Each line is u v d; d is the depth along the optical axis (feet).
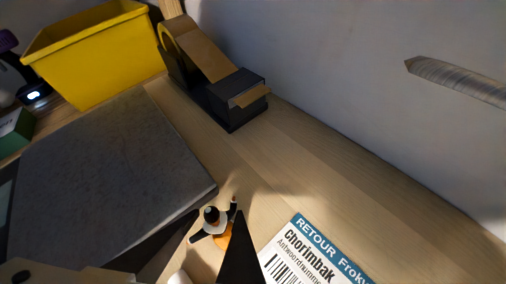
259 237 0.585
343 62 0.616
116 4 1.862
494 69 0.323
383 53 0.499
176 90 1.211
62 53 1.068
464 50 0.352
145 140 0.798
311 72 0.753
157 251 0.331
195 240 0.458
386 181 0.634
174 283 0.488
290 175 0.708
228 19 0.992
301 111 0.920
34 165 0.808
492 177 0.418
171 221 0.582
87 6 1.859
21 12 1.540
